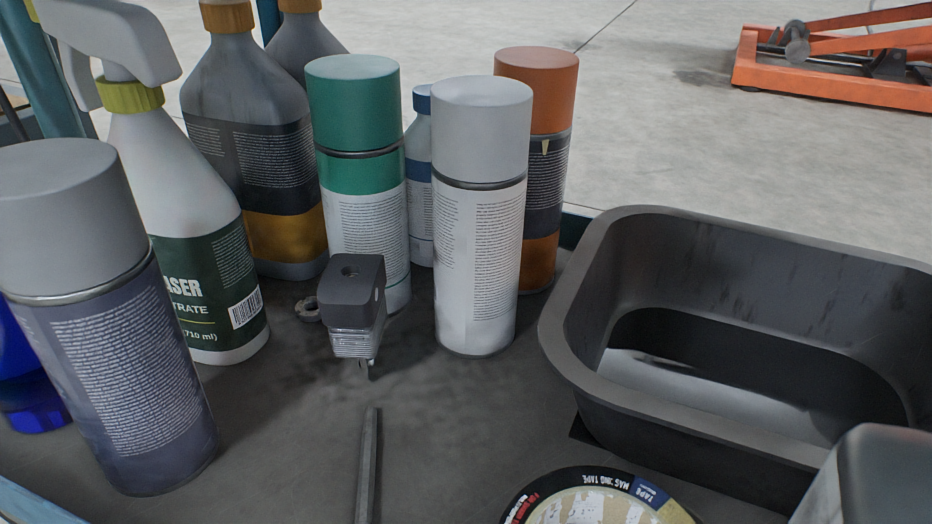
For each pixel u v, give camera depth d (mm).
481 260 400
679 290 500
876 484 168
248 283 418
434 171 382
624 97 1408
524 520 290
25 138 575
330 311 366
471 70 1553
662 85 1502
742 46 1685
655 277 502
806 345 469
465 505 348
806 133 1249
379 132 400
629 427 340
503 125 348
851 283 447
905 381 429
